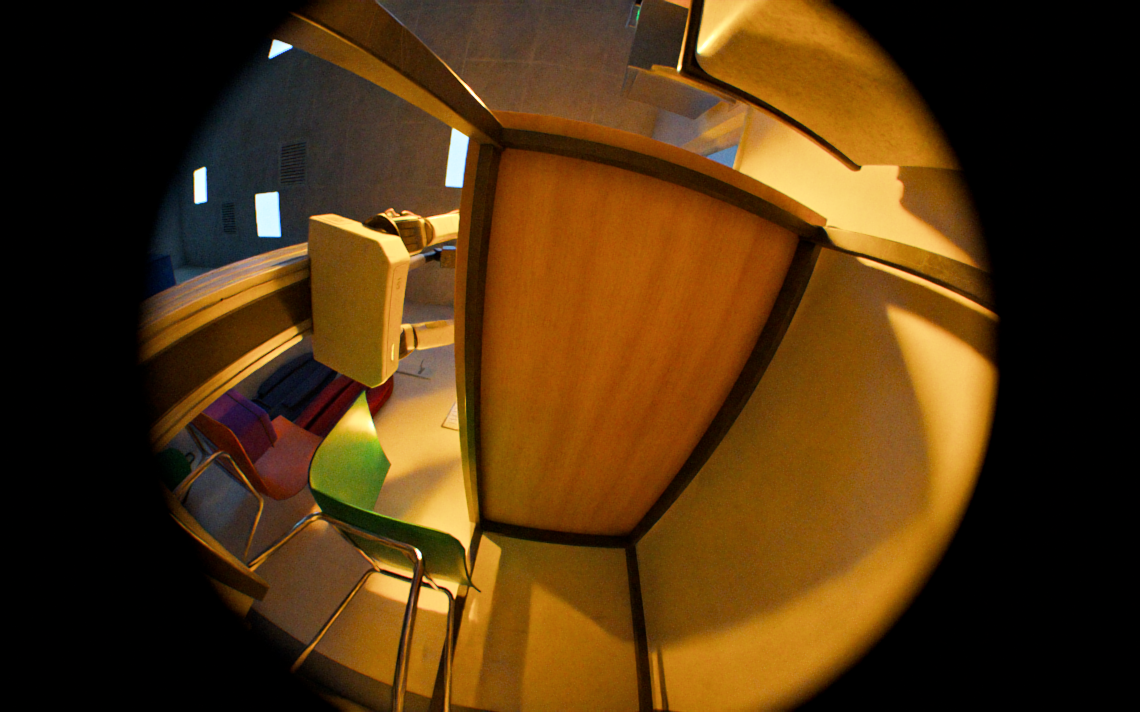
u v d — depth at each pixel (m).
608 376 0.524
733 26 0.127
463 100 0.184
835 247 0.295
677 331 0.475
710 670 0.315
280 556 0.476
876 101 0.104
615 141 0.335
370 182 1.981
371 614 0.475
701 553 0.546
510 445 0.629
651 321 0.468
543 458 0.647
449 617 0.464
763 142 0.549
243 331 0.331
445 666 0.354
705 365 0.507
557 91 1.670
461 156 1.920
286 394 1.038
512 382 0.538
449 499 0.932
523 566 0.766
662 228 0.393
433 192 2.061
